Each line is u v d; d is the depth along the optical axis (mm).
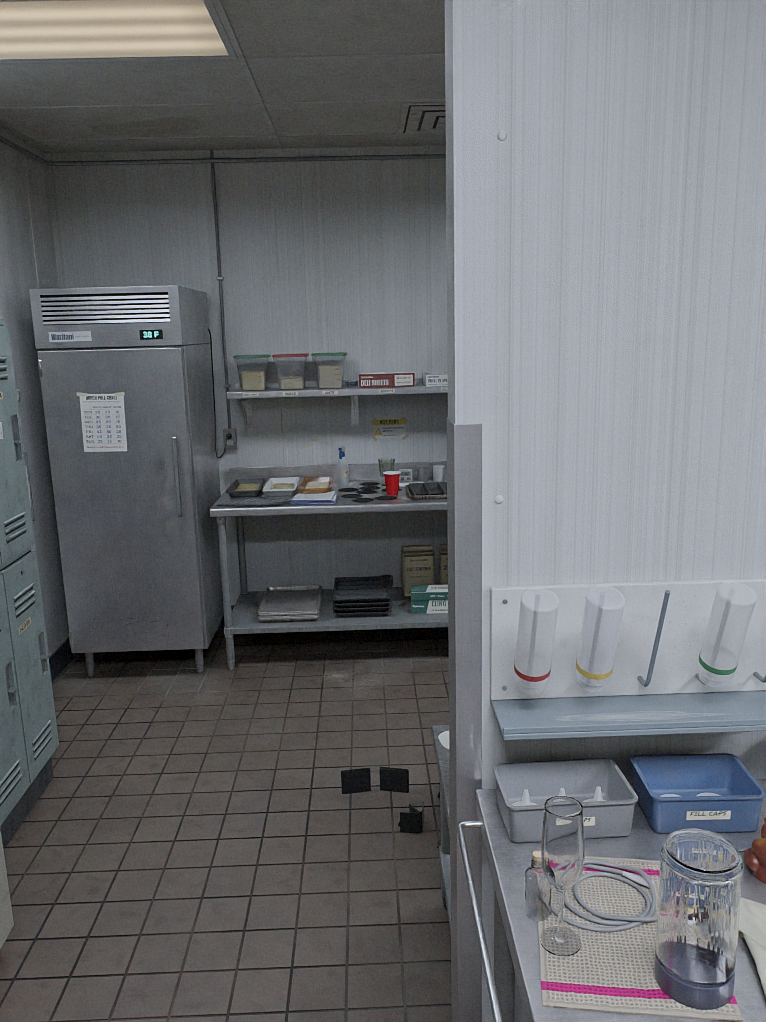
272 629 4377
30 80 3216
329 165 4526
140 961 2380
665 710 1489
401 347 4751
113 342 3937
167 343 3945
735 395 1450
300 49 2942
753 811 1409
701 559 1514
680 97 1341
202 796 3225
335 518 4959
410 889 2662
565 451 1463
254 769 3415
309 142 4380
